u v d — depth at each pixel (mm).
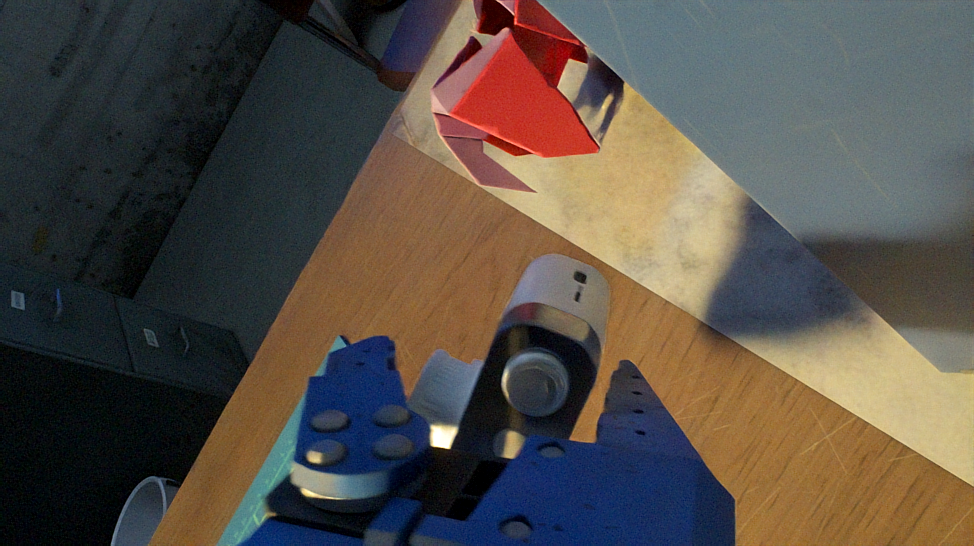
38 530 1696
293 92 2572
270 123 2626
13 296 1681
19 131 2592
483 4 308
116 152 2791
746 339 250
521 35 296
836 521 211
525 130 308
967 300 148
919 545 194
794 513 220
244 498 445
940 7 74
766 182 116
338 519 102
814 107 94
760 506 228
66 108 2640
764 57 87
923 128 94
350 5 2478
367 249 449
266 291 2177
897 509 201
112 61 2656
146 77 2738
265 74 2846
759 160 110
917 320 165
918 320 165
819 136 101
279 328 495
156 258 3018
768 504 226
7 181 2637
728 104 97
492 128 299
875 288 151
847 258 139
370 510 103
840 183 112
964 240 123
